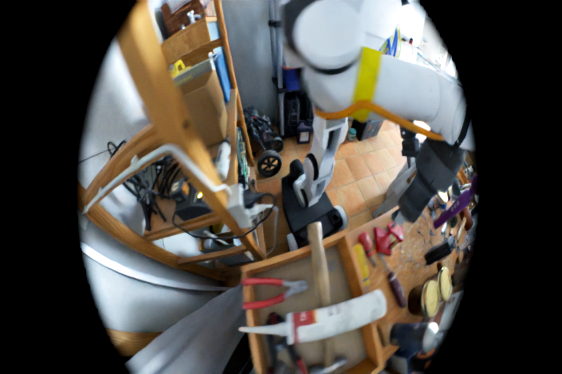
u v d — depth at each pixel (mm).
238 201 294
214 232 901
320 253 267
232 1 852
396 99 104
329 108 167
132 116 369
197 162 183
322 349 237
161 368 150
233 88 816
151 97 97
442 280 174
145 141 135
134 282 297
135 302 272
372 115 133
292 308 290
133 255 327
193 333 303
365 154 1649
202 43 604
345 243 300
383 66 98
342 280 306
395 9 151
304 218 1136
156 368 137
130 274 270
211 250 616
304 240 1005
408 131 395
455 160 88
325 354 212
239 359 541
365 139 1789
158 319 356
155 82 90
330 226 1060
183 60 583
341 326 185
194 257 555
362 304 195
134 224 362
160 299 408
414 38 1077
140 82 80
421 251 297
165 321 391
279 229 1285
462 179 529
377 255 326
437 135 99
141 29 52
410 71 86
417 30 941
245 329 220
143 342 218
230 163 478
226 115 616
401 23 975
